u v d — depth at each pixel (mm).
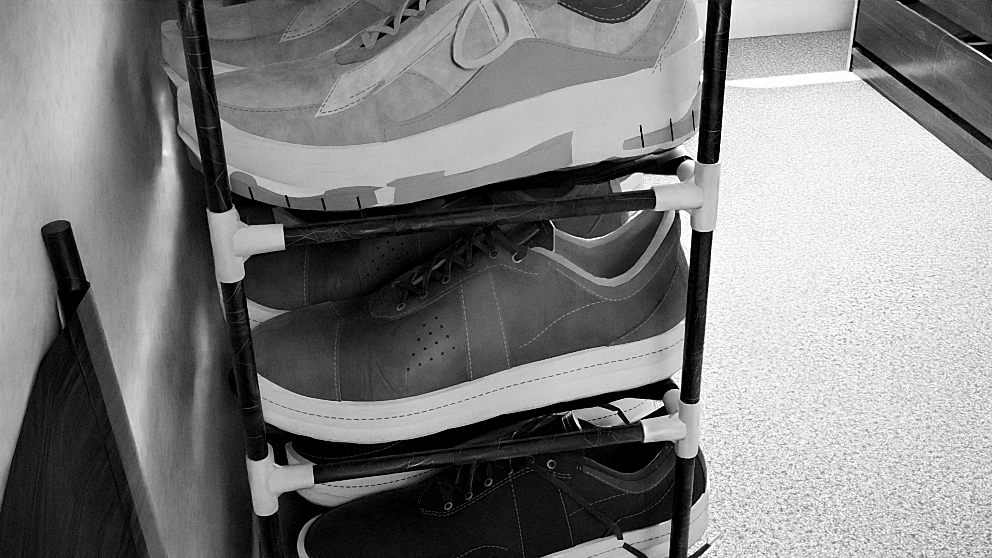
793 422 1892
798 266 2321
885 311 2172
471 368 749
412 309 744
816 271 2303
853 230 2444
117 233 666
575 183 716
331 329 755
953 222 2466
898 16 2937
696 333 727
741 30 3474
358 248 839
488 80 663
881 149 2787
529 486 827
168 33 762
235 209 637
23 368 425
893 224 2463
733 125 2928
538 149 686
